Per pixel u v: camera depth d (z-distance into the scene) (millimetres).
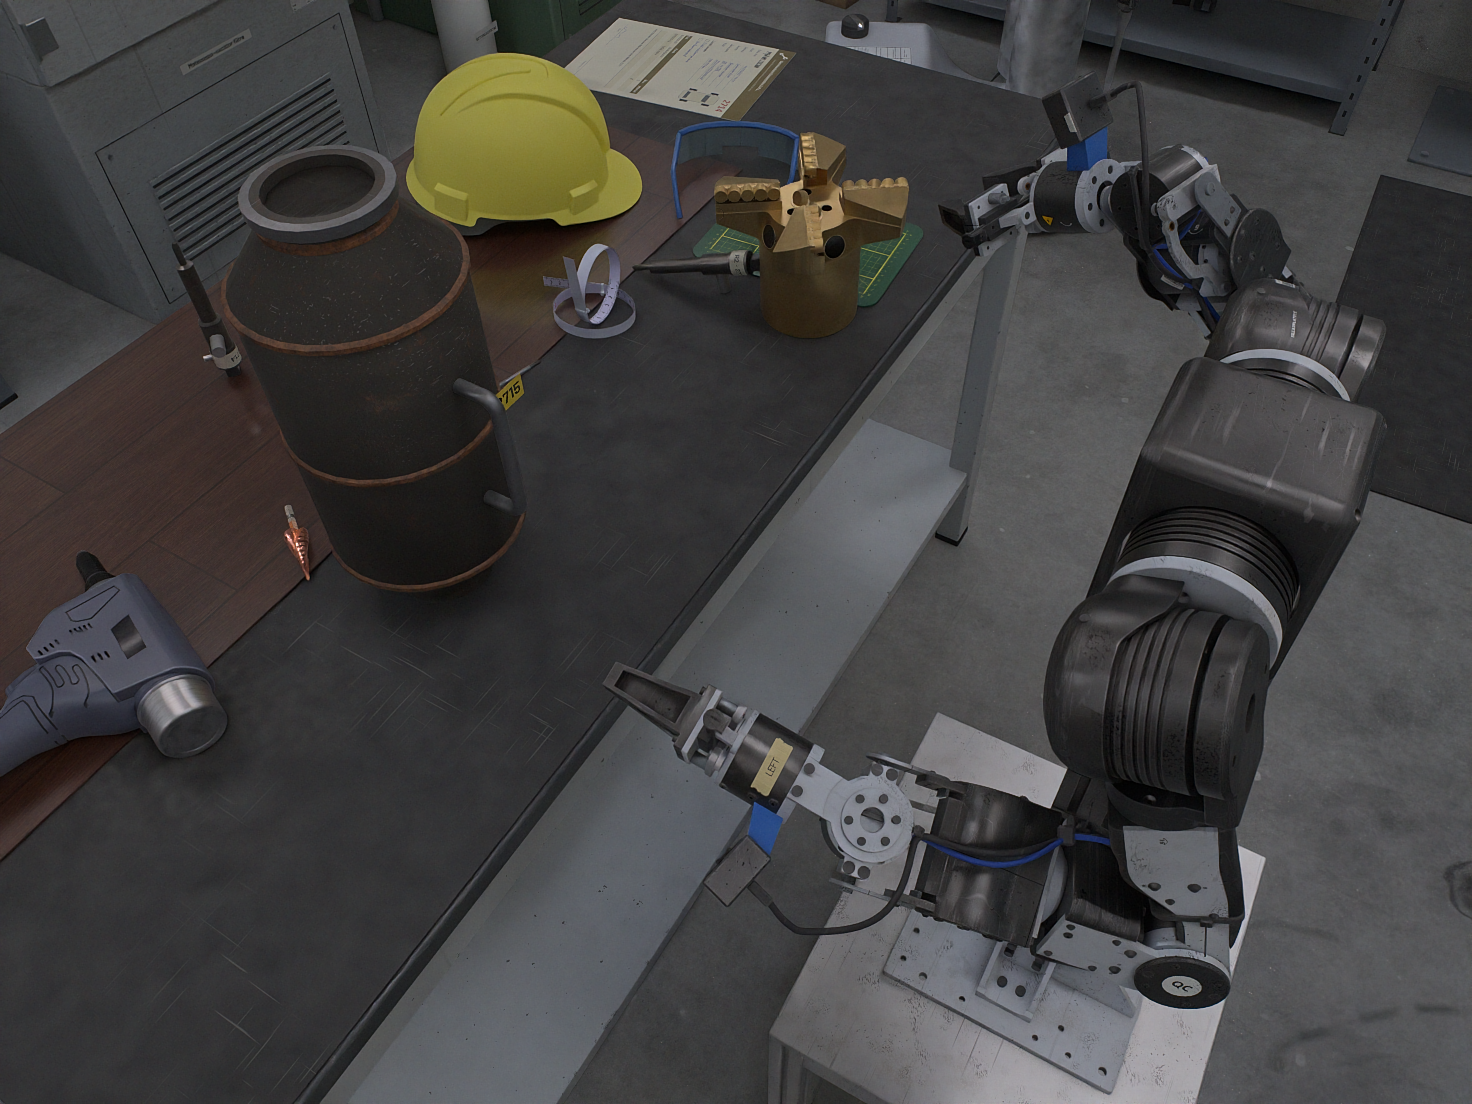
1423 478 2307
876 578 1917
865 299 1308
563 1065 1426
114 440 1181
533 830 1012
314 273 752
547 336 1276
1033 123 1552
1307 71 3137
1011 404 2476
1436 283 2711
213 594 1047
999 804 729
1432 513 2253
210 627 1023
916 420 2450
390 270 767
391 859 879
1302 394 667
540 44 3419
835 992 1209
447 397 837
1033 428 2427
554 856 1606
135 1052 791
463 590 1038
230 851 886
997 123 1554
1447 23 3248
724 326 1286
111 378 1243
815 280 1205
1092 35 3321
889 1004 1200
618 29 1747
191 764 936
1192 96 3295
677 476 1137
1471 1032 1623
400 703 971
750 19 3653
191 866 879
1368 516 2251
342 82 2860
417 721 959
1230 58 3191
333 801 912
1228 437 645
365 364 777
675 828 1630
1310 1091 1576
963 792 743
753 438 1169
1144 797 637
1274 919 1733
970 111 1575
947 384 2521
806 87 1625
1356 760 1904
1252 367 724
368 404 803
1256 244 870
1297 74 3128
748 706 1760
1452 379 2494
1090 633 600
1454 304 2660
